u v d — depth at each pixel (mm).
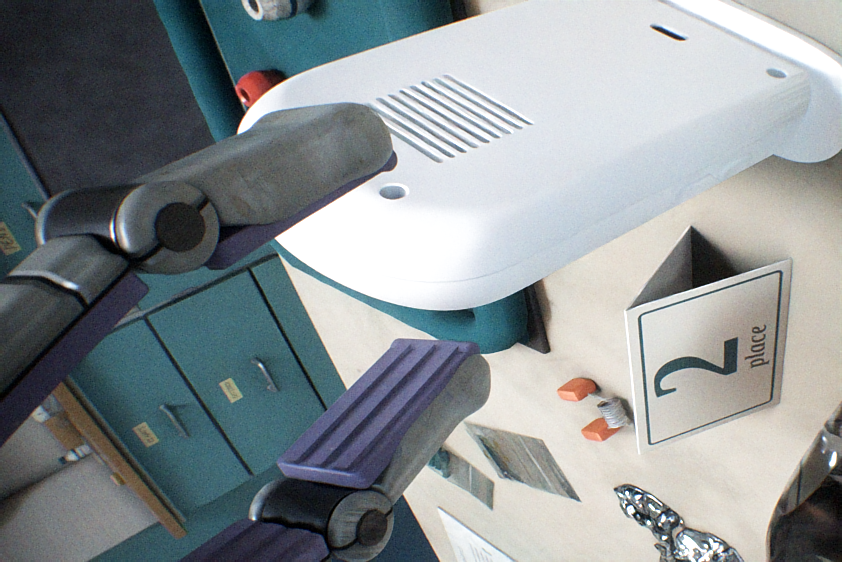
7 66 498
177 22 375
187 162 98
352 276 147
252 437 1934
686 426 266
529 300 344
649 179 161
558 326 348
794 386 269
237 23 362
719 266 259
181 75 568
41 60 508
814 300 240
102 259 81
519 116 160
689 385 253
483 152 151
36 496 2077
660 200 171
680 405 258
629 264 290
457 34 179
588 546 480
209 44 389
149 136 578
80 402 1619
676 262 252
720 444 320
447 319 372
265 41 354
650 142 159
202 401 1816
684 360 245
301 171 103
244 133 109
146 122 571
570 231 154
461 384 135
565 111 162
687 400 258
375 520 116
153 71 555
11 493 2095
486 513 571
